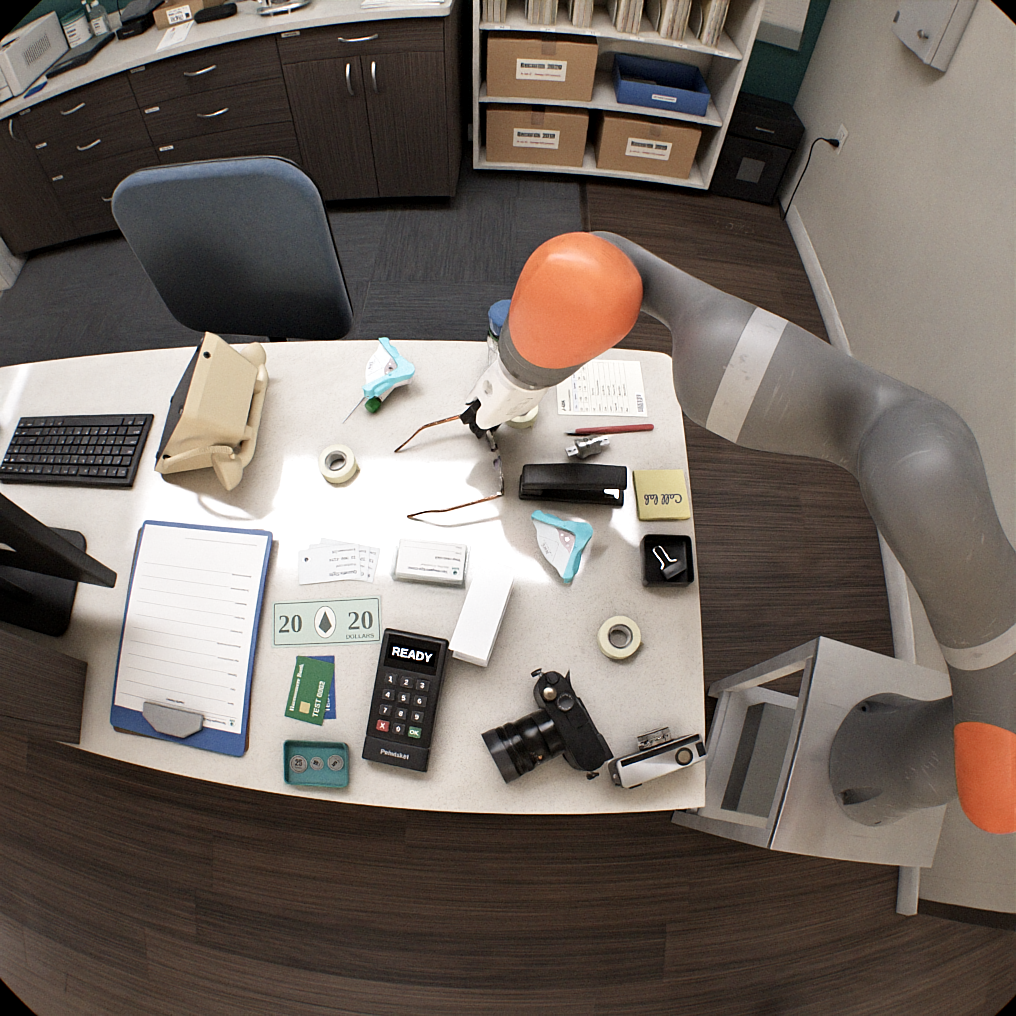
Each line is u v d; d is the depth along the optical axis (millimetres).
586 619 811
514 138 2039
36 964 1002
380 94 1612
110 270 2038
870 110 1475
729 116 1827
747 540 1666
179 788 1322
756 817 1229
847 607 1595
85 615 771
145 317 1926
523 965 1198
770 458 1776
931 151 1221
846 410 525
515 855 1319
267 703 745
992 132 941
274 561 824
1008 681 463
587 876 1300
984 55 852
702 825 1133
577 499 868
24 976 968
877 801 757
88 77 1279
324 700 751
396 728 710
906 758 698
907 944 1170
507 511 868
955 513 413
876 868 1284
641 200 2232
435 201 2159
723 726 1317
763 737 1212
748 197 2258
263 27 1292
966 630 477
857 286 1776
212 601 781
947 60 995
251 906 1213
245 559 806
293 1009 1097
